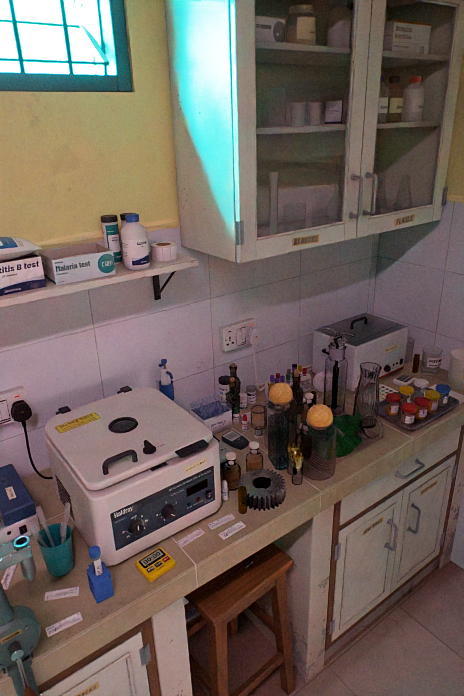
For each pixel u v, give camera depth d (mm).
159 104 1394
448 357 1998
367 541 1735
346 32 1433
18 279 1154
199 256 1610
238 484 1363
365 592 1845
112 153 1357
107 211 1398
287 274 1864
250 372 1904
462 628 1957
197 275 1628
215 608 1379
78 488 1130
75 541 1240
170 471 1166
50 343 1405
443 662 1838
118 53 1299
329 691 1756
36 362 1397
